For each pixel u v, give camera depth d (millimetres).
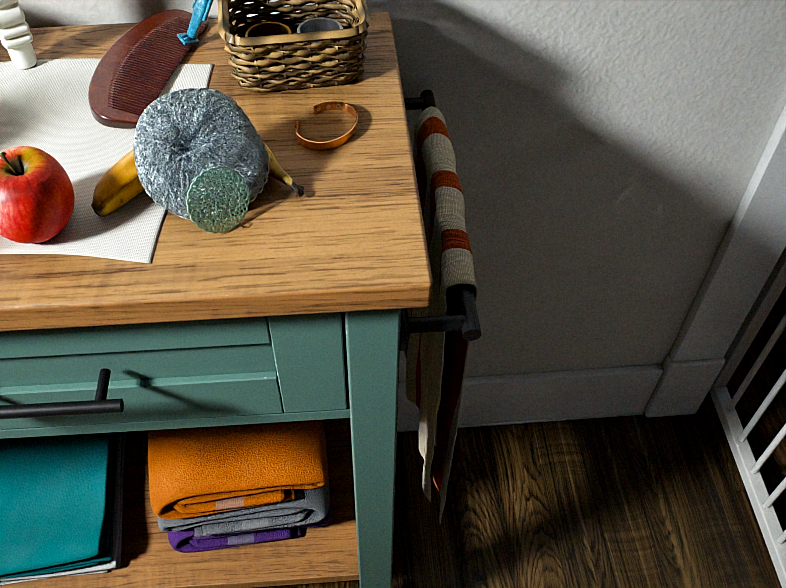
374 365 658
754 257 1138
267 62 668
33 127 663
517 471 1385
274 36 651
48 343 603
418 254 572
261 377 664
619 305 1231
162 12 761
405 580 1256
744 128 974
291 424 1042
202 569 1070
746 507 1343
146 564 1073
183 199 578
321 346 635
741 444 1344
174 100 577
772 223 1085
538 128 949
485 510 1337
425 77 880
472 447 1416
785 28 866
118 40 723
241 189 579
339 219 594
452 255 693
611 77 900
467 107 917
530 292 1188
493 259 1124
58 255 567
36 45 746
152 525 1110
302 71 684
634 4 830
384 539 936
